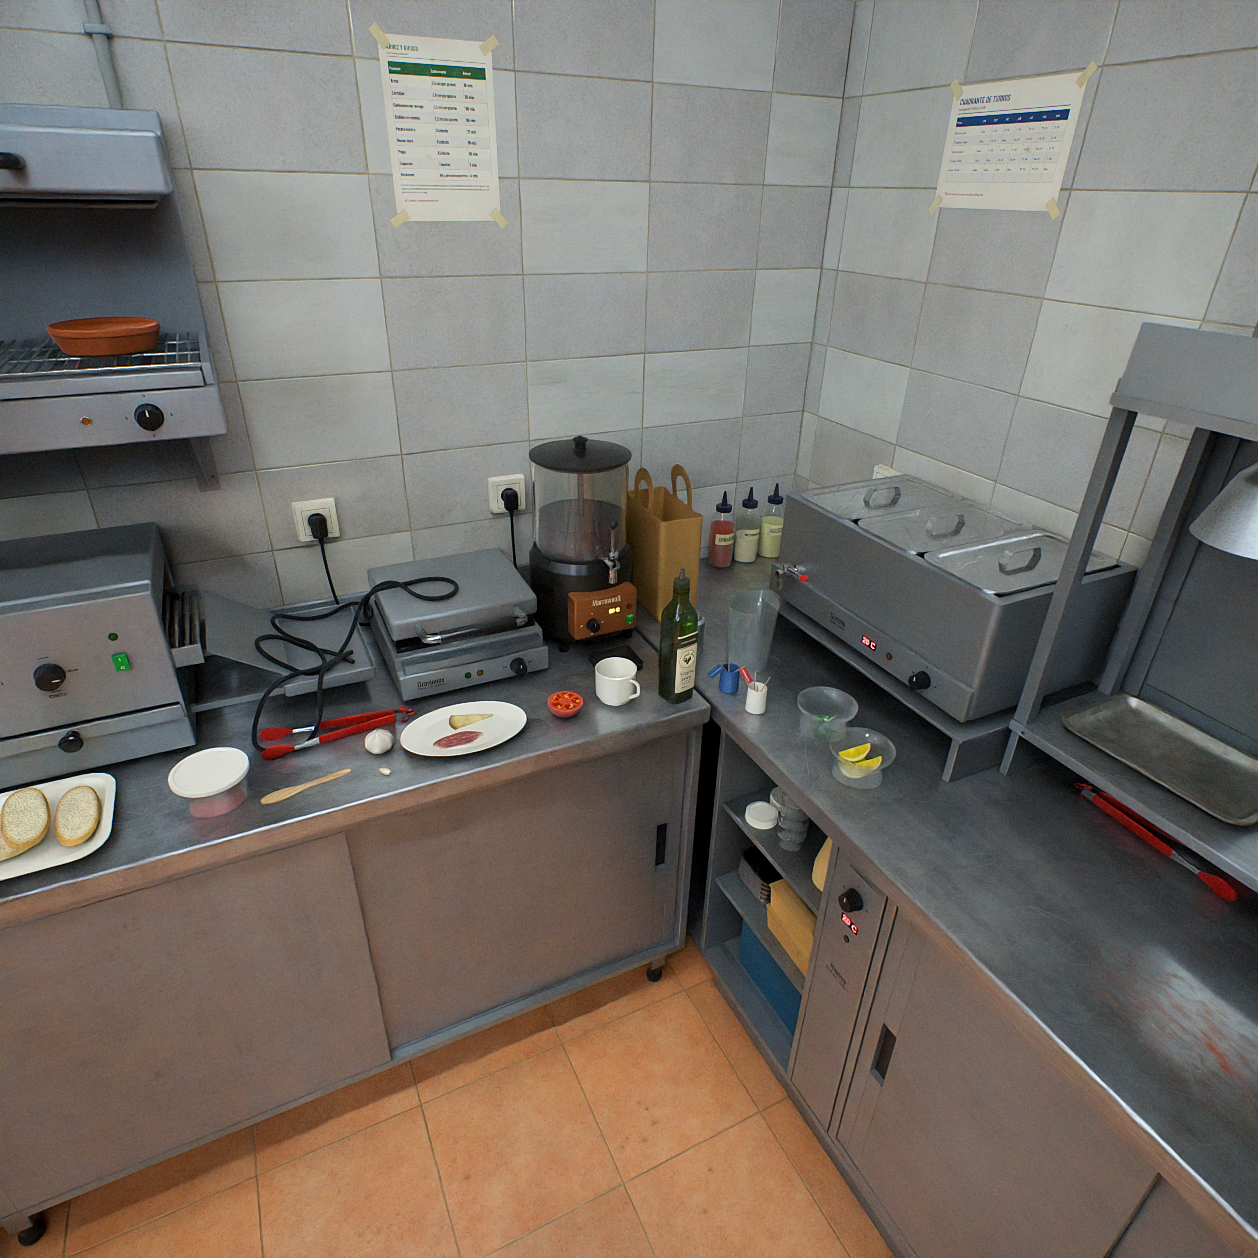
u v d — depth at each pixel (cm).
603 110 162.3
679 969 211.1
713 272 188.7
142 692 134.7
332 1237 155.8
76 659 127.8
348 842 141.9
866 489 173.1
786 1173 167.7
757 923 175.3
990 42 148.9
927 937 121.1
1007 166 150.6
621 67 160.2
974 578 133.8
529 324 175.1
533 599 164.2
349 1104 178.4
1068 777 143.4
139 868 121.4
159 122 127.3
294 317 154.5
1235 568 126.3
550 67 154.7
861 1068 144.8
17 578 130.2
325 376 161.7
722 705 161.2
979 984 108.8
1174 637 137.1
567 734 151.6
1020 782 141.9
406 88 145.9
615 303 181.6
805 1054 162.2
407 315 163.3
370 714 152.1
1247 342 95.3
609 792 165.7
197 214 140.7
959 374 169.9
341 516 175.8
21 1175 140.2
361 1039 162.8
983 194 156.3
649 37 160.0
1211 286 124.1
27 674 125.6
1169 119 124.8
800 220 192.7
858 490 172.4
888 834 129.7
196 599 156.5
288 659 160.2
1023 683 139.2
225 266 145.9
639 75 162.3
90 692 131.0
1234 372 96.9
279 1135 172.3
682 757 170.8
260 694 150.6
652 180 172.9
